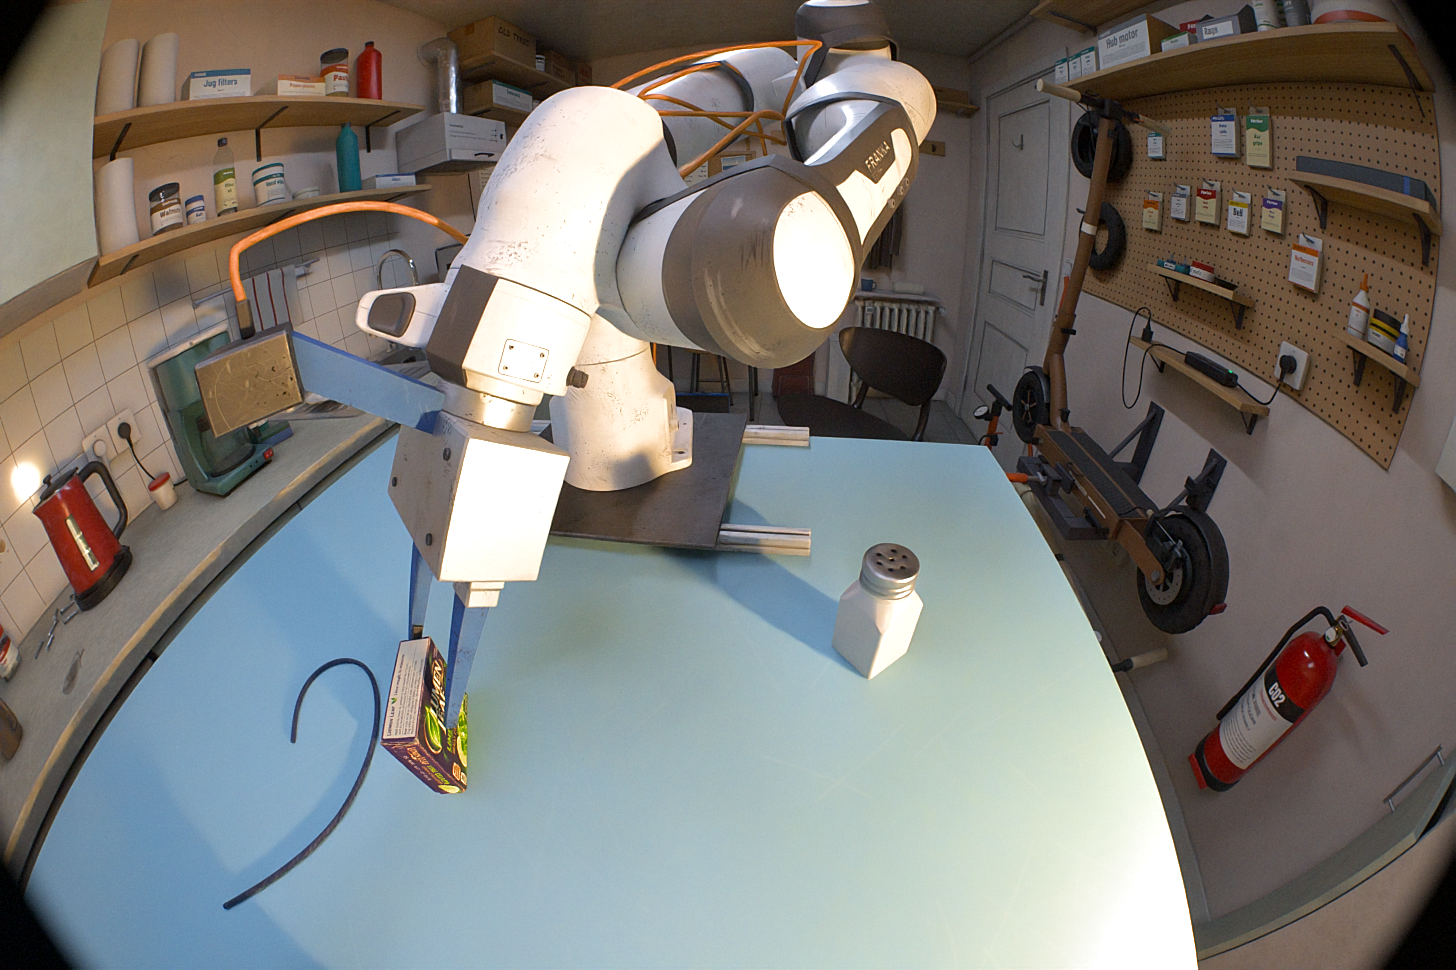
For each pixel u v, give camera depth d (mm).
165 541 441
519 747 275
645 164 226
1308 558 441
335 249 1116
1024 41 1290
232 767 191
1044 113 1367
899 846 211
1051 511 997
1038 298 1746
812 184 194
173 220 436
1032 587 387
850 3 315
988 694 298
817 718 299
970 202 2383
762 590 414
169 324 563
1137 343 963
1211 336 752
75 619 217
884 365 2151
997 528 469
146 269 451
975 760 253
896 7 1442
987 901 167
